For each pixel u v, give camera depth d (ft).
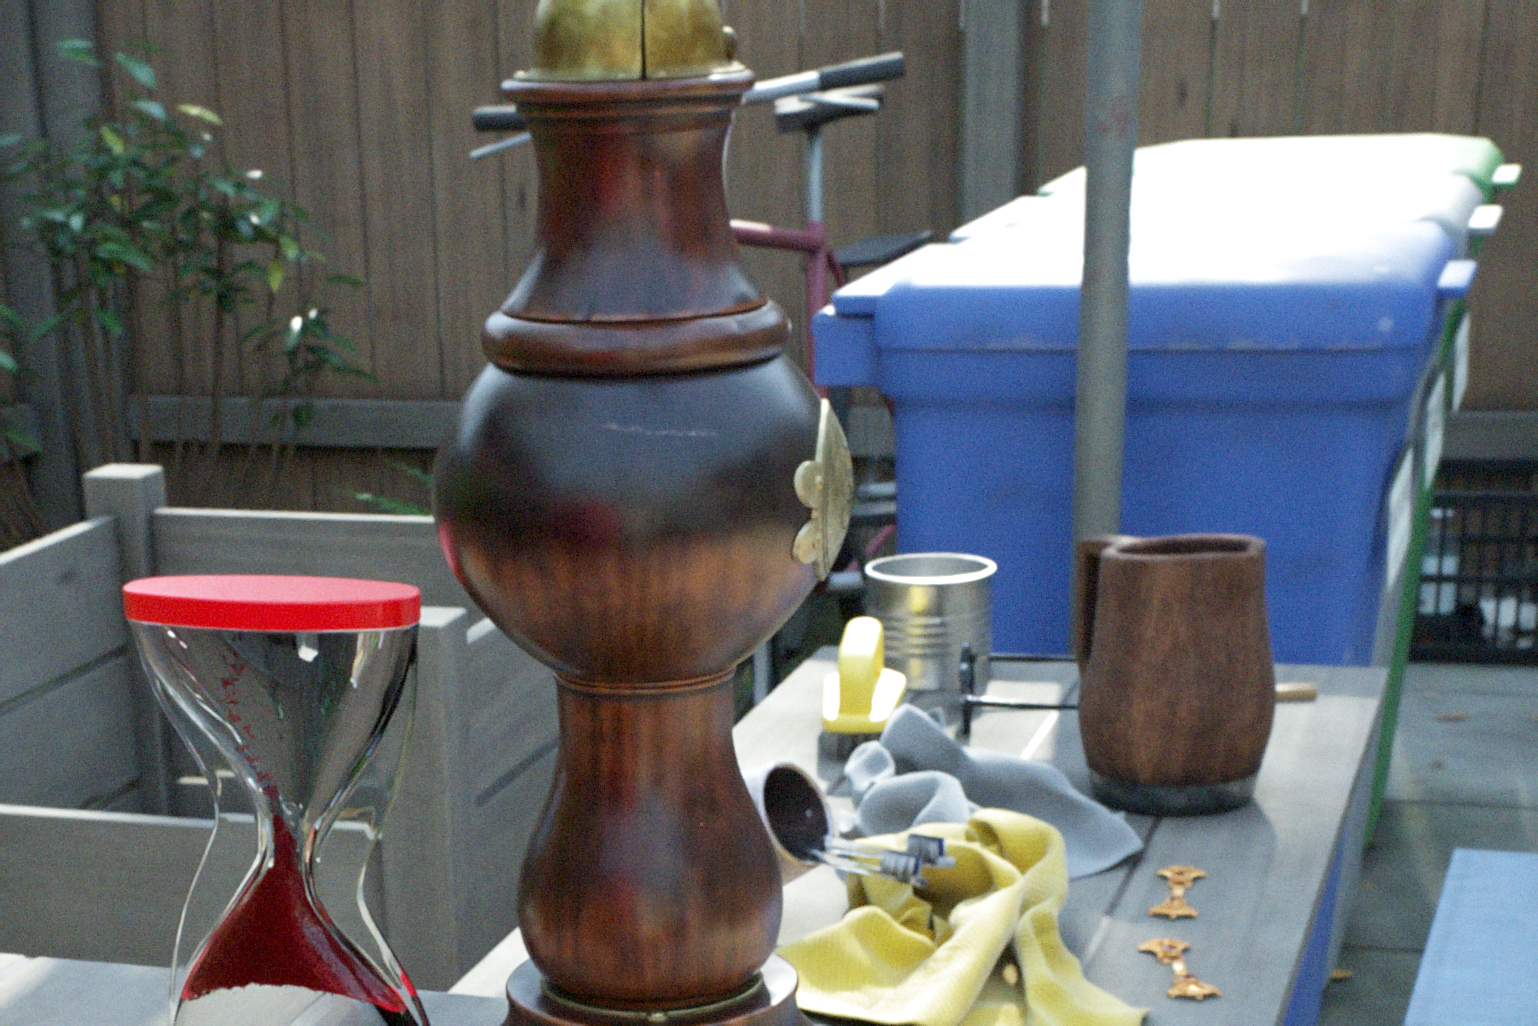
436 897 7.866
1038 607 8.702
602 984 2.356
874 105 11.261
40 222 16.841
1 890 8.414
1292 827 6.265
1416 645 15.491
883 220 17.322
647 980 2.343
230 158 18.577
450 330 18.468
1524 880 4.511
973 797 6.272
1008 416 8.514
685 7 2.140
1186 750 6.276
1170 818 6.363
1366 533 8.370
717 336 2.171
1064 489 8.541
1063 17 16.618
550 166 2.193
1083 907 5.810
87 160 16.863
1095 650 6.388
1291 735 6.966
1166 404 8.342
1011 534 8.644
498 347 2.218
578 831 2.342
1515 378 16.461
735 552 2.180
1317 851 6.098
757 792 5.544
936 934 5.531
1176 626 6.212
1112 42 7.737
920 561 7.723
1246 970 5.426
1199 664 6.220
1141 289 8.245
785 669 15.940
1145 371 8.292
